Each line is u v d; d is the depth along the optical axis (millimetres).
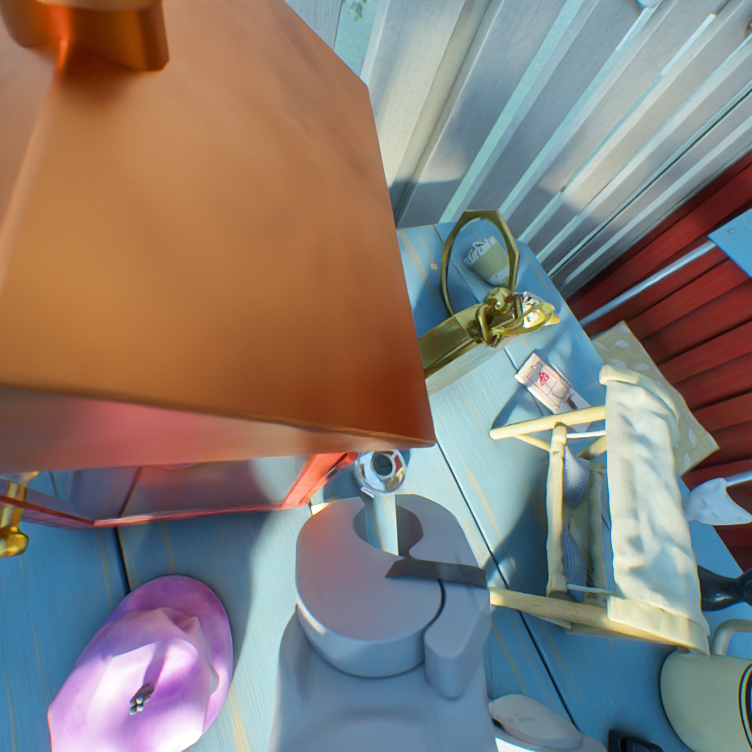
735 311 1106
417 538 180
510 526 382
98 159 74
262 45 134
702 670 334
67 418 66
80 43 81
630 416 271
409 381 124
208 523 310
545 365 478
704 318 1174
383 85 483
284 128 125
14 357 54
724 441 1201
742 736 292
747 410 1115
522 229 937
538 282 547
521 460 417
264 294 92
